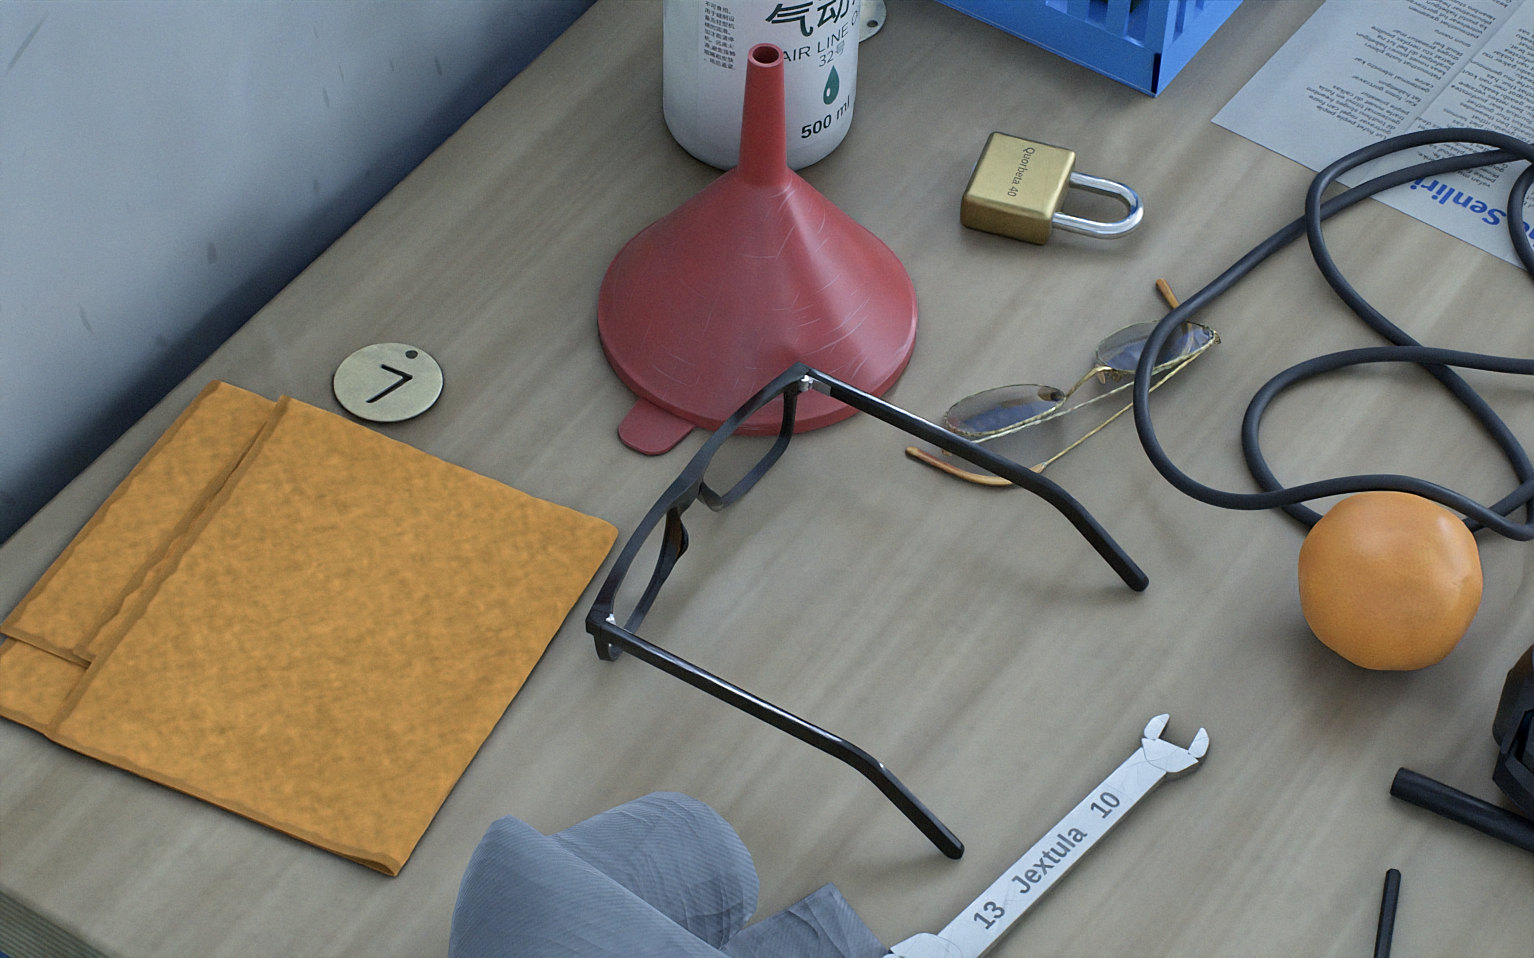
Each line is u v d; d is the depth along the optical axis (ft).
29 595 4.010
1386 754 3.928
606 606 3.888
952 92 4.626
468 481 4.133
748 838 3.829
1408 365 4.322
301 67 4.318
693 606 4.041
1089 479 4.186
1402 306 4.389
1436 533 3.919
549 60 4.646
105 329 4.200
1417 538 3.911
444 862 3.798
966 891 3.791
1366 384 4.299
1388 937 3.747
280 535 4.073
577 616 4.027
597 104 4.593
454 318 4.332
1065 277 4.407
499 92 4.605
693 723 3.930
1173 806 3.873
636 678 3.970
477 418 4.224
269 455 4.149
